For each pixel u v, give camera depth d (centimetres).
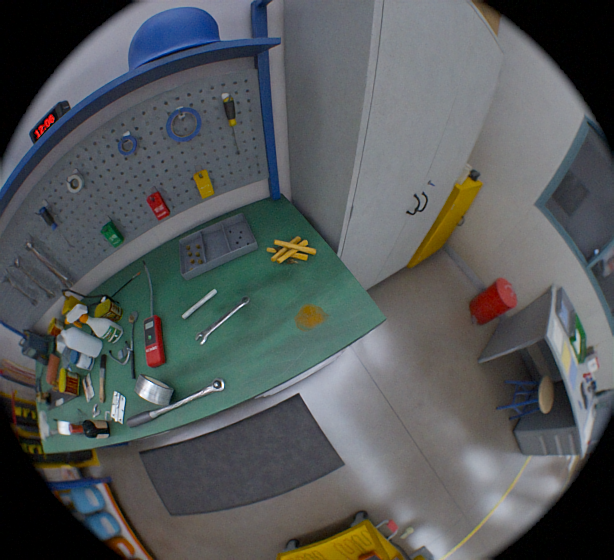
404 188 63.4
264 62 32.8
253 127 52.5
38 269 25.3
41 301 31.0
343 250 77.2
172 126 37.0
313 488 75.1
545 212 63.4
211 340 49.9
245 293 58.3
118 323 49.9
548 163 42.9
